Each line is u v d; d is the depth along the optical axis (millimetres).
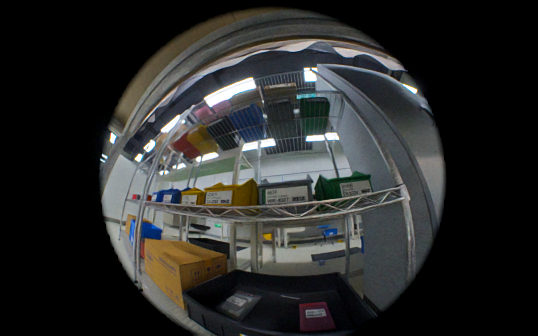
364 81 351
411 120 184
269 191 274
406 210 122
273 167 4141
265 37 82
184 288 198
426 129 146
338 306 206
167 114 3051
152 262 241
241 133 596
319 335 70
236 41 82
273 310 250
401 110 214
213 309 203
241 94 715
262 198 274
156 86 105
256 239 678
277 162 4191
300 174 3429
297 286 394
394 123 200
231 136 610
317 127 549
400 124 192
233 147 705
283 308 261
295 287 393
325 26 51
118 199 826
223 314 191
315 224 783
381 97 266
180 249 394
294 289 389
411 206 161
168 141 539
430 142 128
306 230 3017
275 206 200
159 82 100
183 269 237
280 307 269
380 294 164
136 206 1253
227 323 111
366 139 392
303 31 67
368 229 405
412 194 160
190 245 535
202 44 71
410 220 109
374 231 351
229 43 83
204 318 122
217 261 436
